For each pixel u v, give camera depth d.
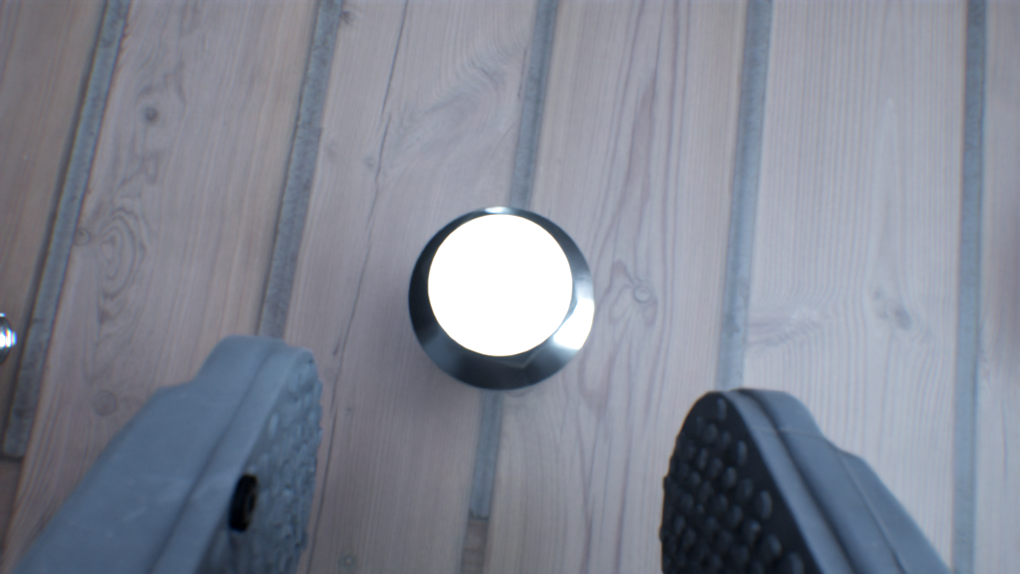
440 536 0.152
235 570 0.066
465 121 0.168
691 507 0.097
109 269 0.163
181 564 0.055
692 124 0.167
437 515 0.152
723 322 0.159
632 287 0.160
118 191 0.166
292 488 0.086
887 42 0.170
